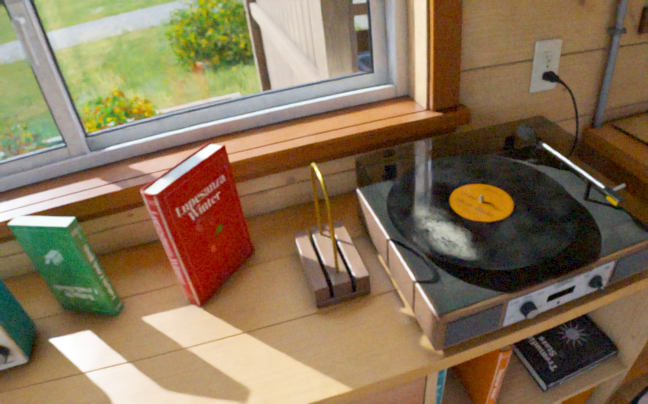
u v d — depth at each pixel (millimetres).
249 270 763
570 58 889
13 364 617
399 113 864
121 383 593
